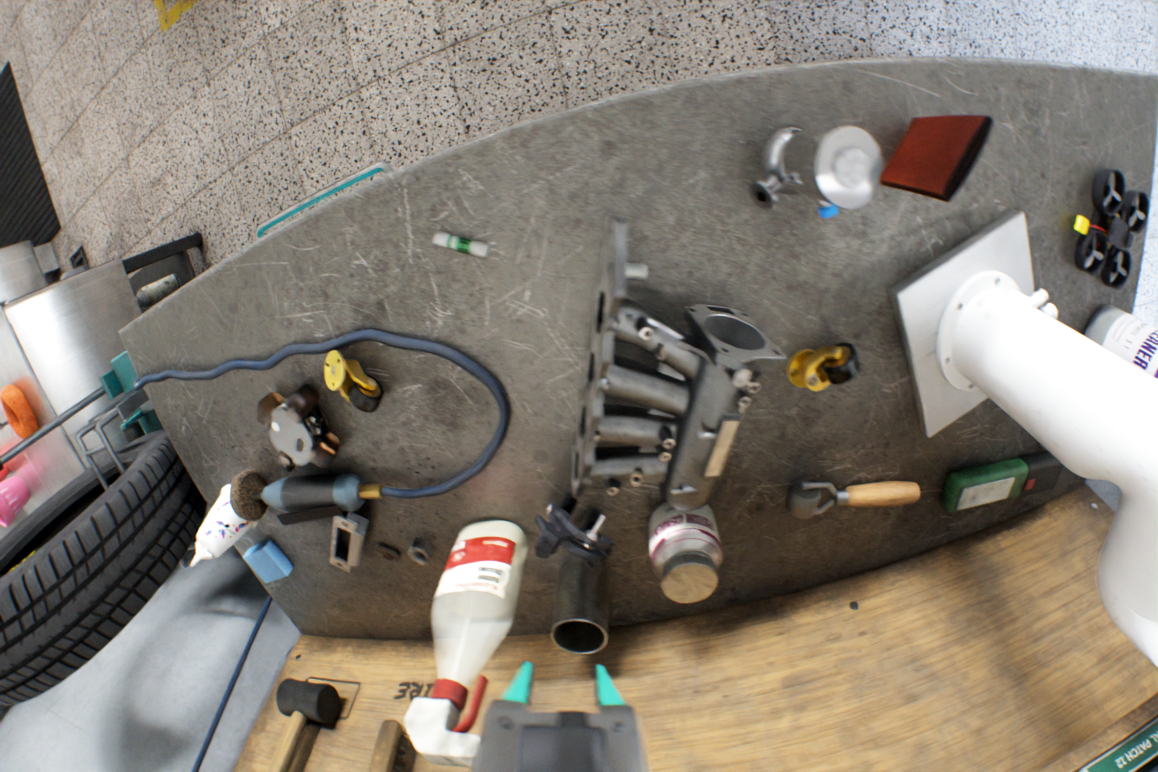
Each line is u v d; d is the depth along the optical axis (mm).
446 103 1072
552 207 372
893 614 496
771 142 318
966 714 356
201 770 434
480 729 492
